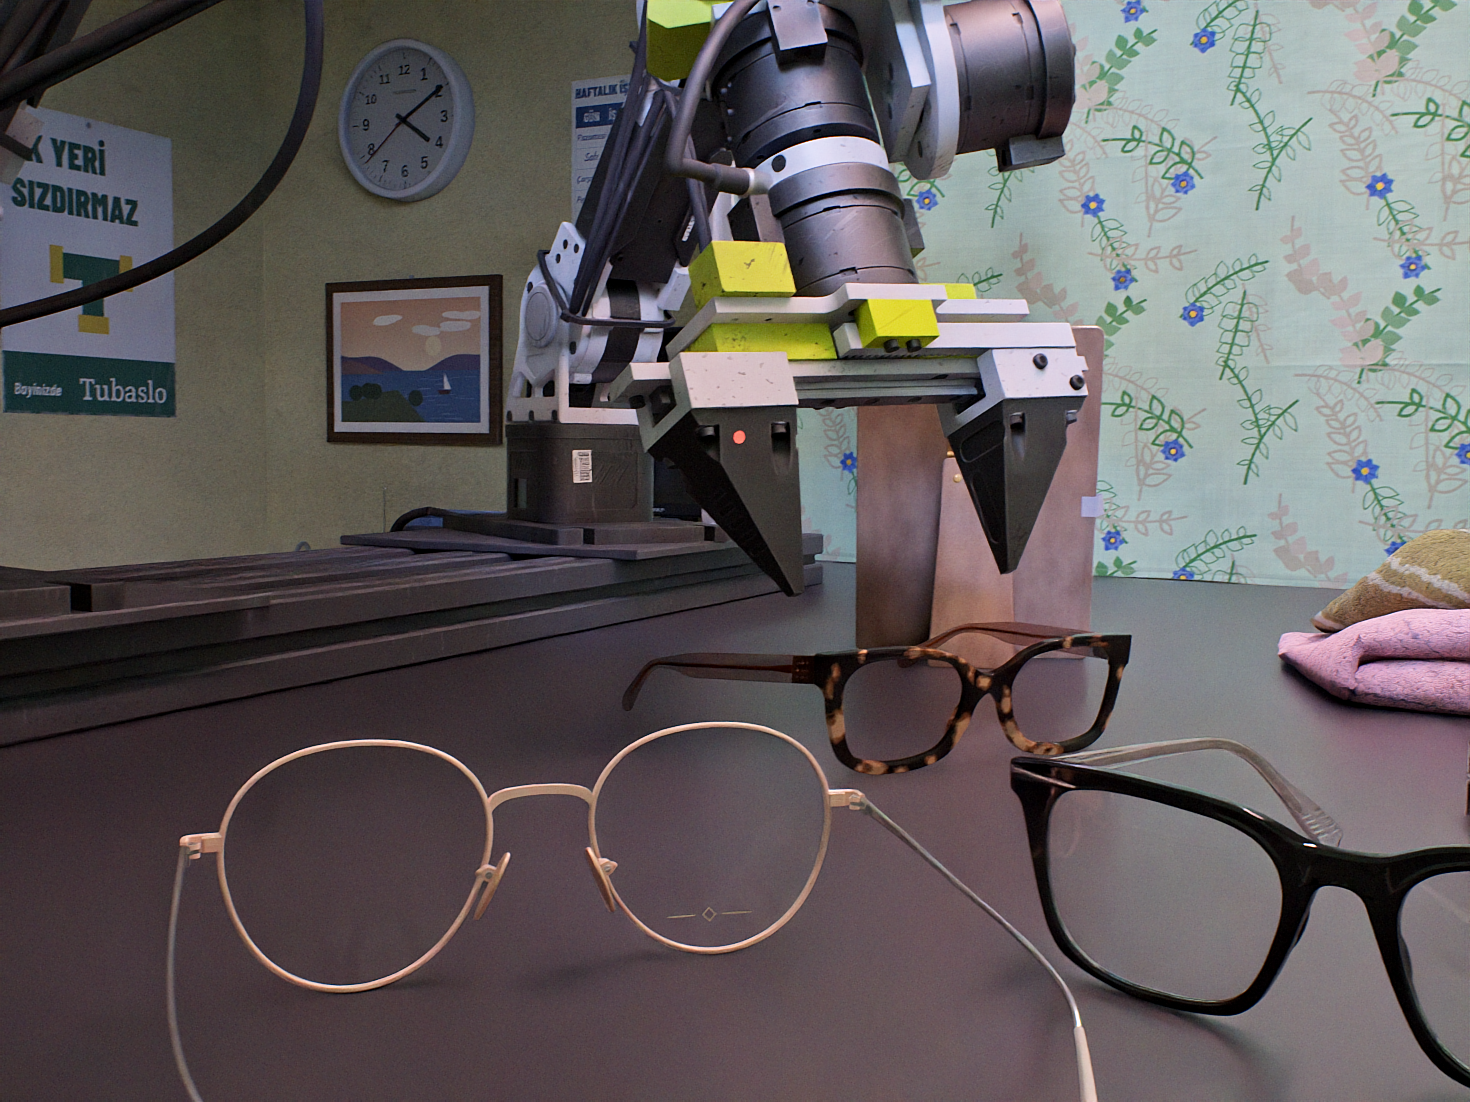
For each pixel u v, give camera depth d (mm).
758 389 499
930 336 528
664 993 289
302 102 557
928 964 307
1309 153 1168
